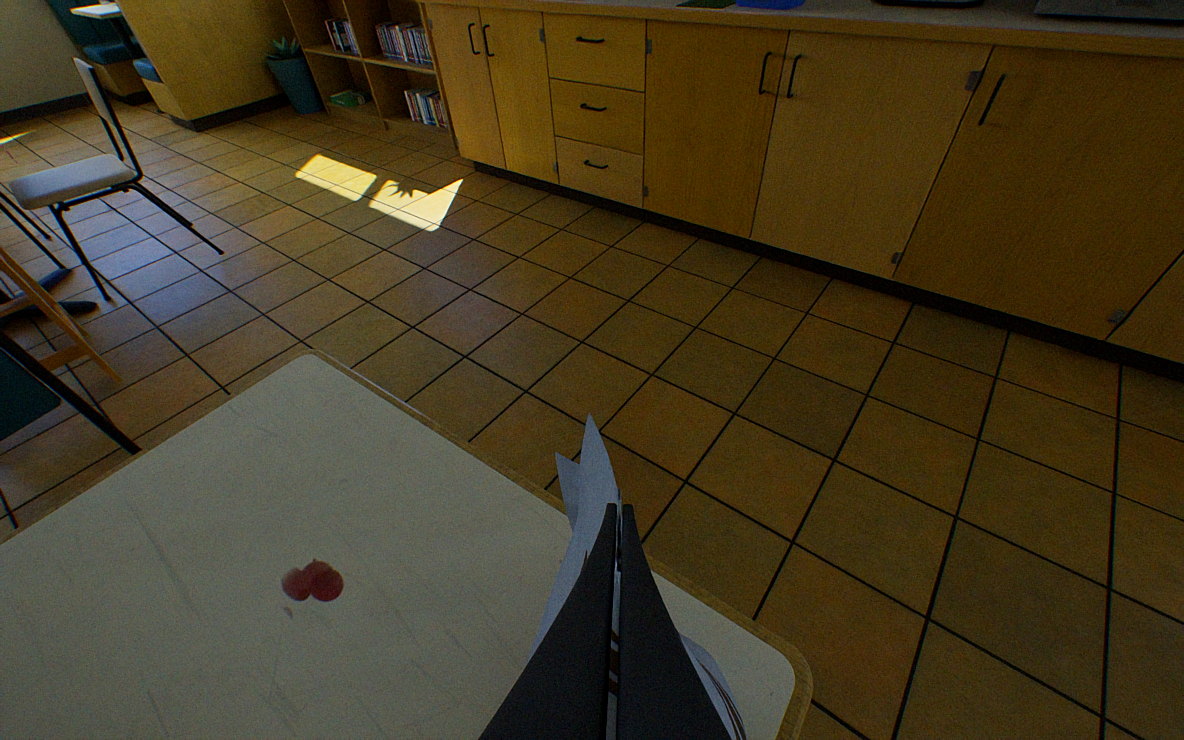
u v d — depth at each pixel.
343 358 1.872
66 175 2.168
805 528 1.284
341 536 0.515
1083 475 1.348
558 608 0.296
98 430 1.676
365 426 0.622
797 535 1.274
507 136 2.623
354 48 3.497
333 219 2.709
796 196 1.876
